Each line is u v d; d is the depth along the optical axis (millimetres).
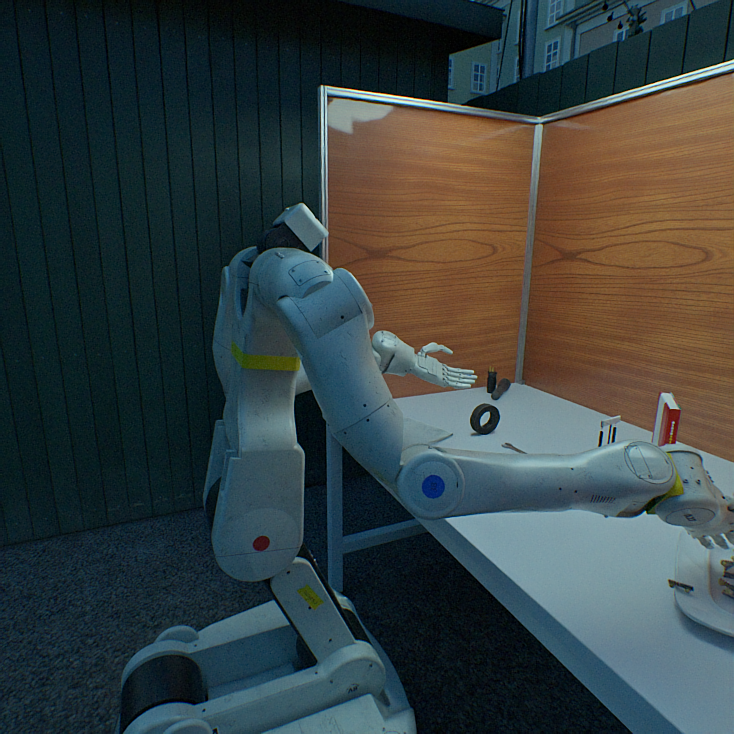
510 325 1959
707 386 1343
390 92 2381
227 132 2116
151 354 2183
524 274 1925
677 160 1360
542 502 653
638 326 1518
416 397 1827
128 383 2168
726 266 1270
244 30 2057
